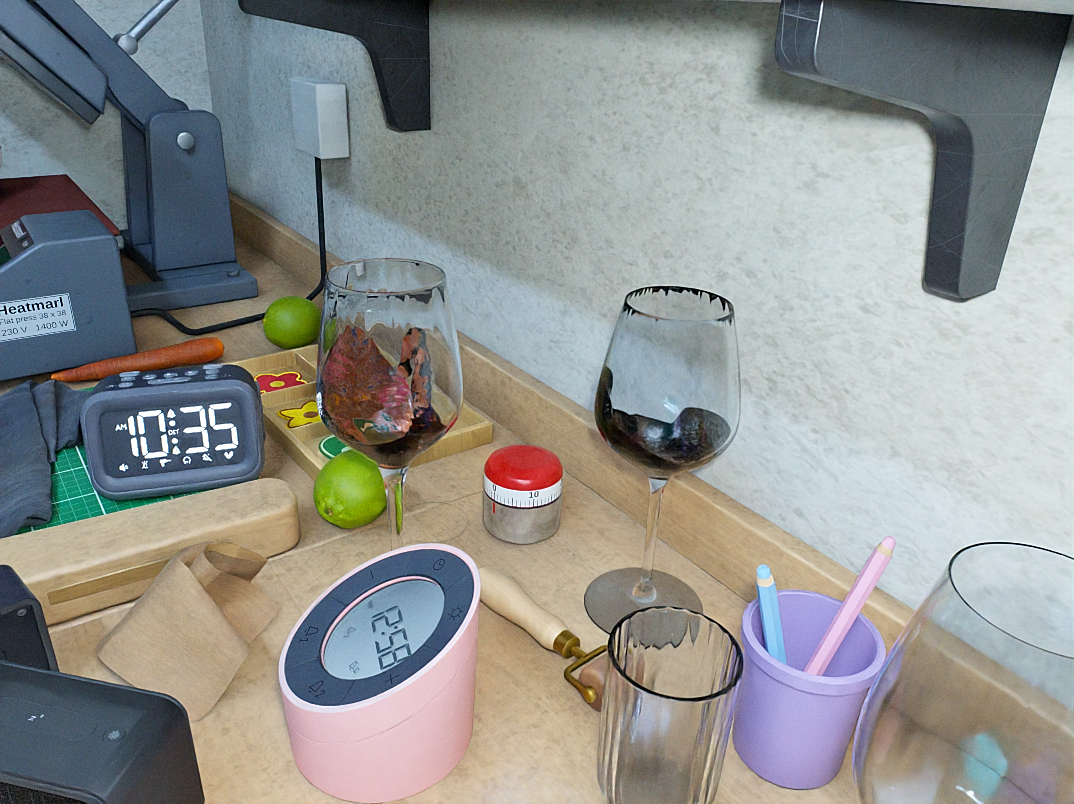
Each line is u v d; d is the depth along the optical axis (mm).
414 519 672
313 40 1040
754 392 573
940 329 453
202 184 1125
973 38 326
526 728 483
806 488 554
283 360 919
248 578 546
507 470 630
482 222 811
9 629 458
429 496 704
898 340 475
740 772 461
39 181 1206
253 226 1339
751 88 518
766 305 547
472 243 835
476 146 789
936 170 377
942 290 405
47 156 1334
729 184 550
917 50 308
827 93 476
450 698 426
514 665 529
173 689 481
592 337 708
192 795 404
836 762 448
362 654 444
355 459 639
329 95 976
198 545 538
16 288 816
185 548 521
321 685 424
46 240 819
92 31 1010
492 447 786
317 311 970
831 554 549
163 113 1065
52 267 827
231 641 483
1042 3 237
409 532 656
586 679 492
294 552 627
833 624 457
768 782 456
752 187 535
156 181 1090
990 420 441
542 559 631
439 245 892
